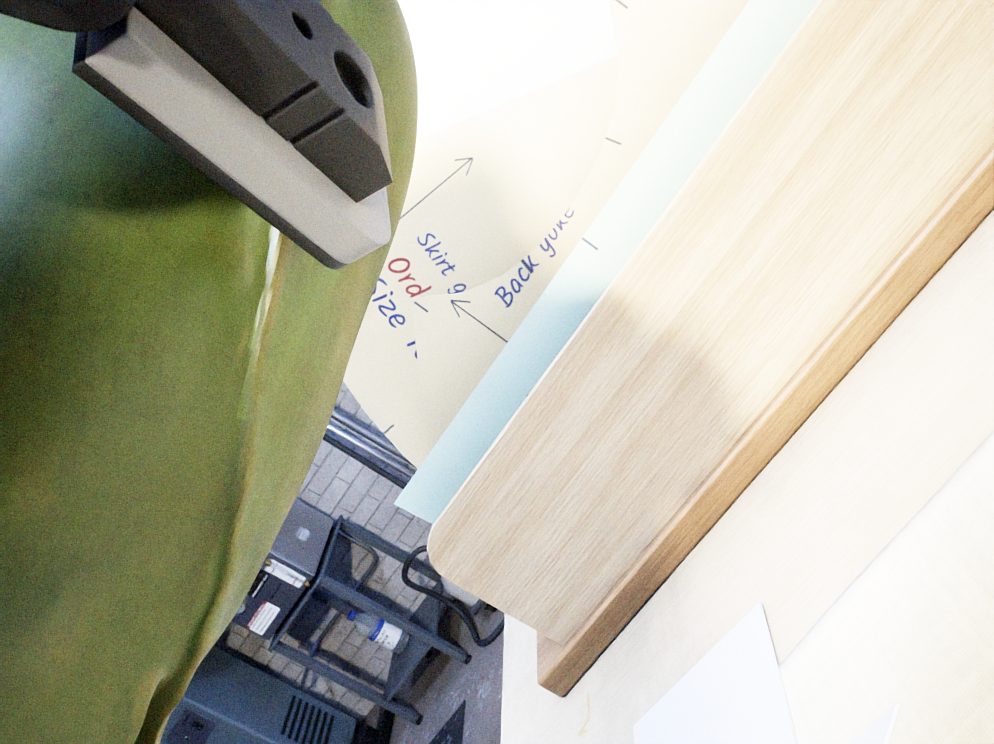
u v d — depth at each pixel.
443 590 3.899
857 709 0.255
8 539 0.099
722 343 0.350
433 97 0.481
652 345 0.351
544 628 0.401
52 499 0.101
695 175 0.326
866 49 0.310
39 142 0.109
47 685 0.098
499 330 0.420
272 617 3.330
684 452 0.368
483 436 0.390
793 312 0.345
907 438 0.299
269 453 0.118
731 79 0.334
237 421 0.114
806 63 0.312
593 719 0.379
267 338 0.115
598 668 0.398
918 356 0.318
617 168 0.391
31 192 0.107
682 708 0.325
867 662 0.261
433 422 0.438
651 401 0.360
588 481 0.374
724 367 0.354
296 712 3.681
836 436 0.334
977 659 0.230
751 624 0.316
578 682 0.407
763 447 0.361
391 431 0.490
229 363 0.113
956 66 0.311
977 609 0.238
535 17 0.461
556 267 0.407
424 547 3.386
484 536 0.384
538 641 0.430
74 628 0.101
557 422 0.364
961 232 0.328
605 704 0.377
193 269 0.112
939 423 0.290
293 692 3.757
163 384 0.109
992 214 0.325
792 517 0.331
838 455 0.327
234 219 0.115
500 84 0.473
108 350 0.106
